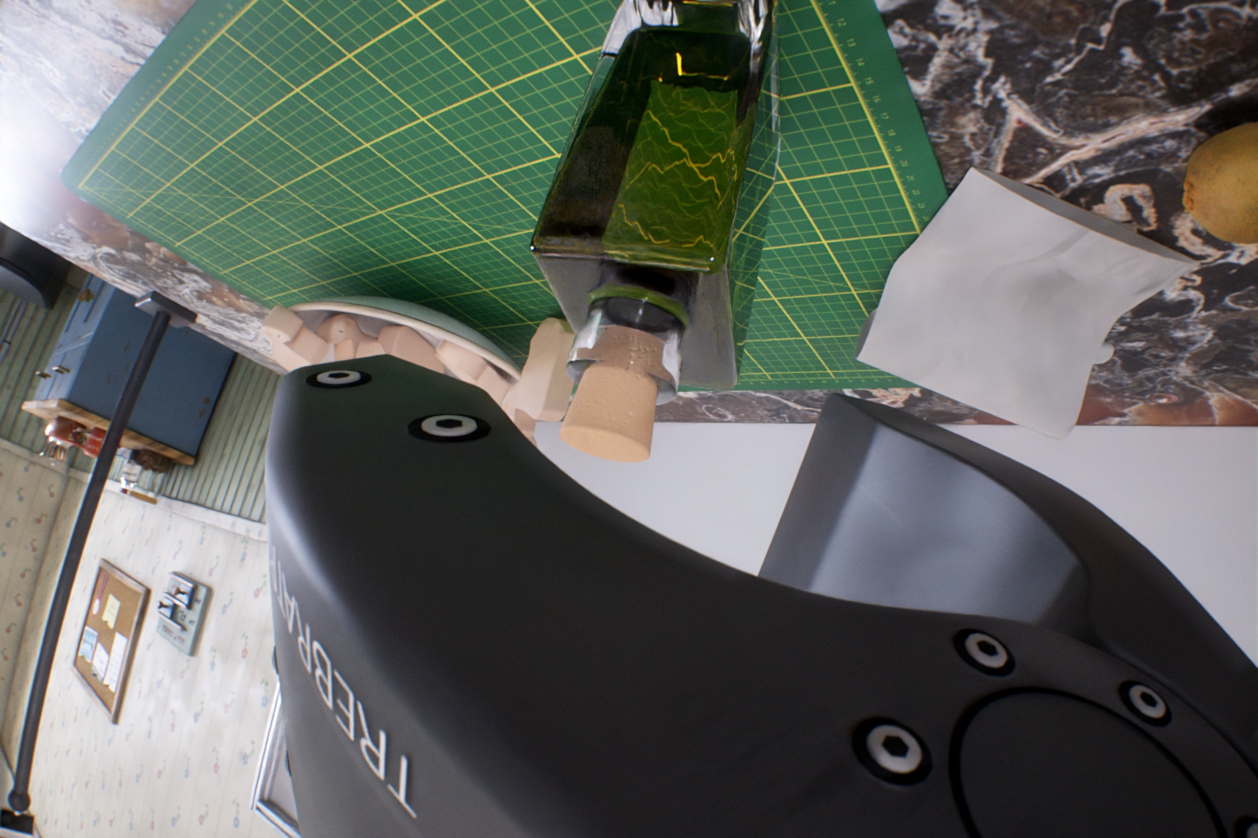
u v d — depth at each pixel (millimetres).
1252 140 189
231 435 1718
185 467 1833
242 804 1171
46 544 2563
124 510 2056
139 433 1651
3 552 2392
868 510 110
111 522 2101
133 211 491
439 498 56
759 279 410
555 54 276
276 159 389
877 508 108
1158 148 234
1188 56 190
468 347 492
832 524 118
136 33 293
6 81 338
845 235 349
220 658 1386
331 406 74
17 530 2452
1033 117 245
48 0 267
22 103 362
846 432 121
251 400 1725
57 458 1687
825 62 248
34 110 369
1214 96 200
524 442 69
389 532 50
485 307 533
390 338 563
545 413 506
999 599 83
